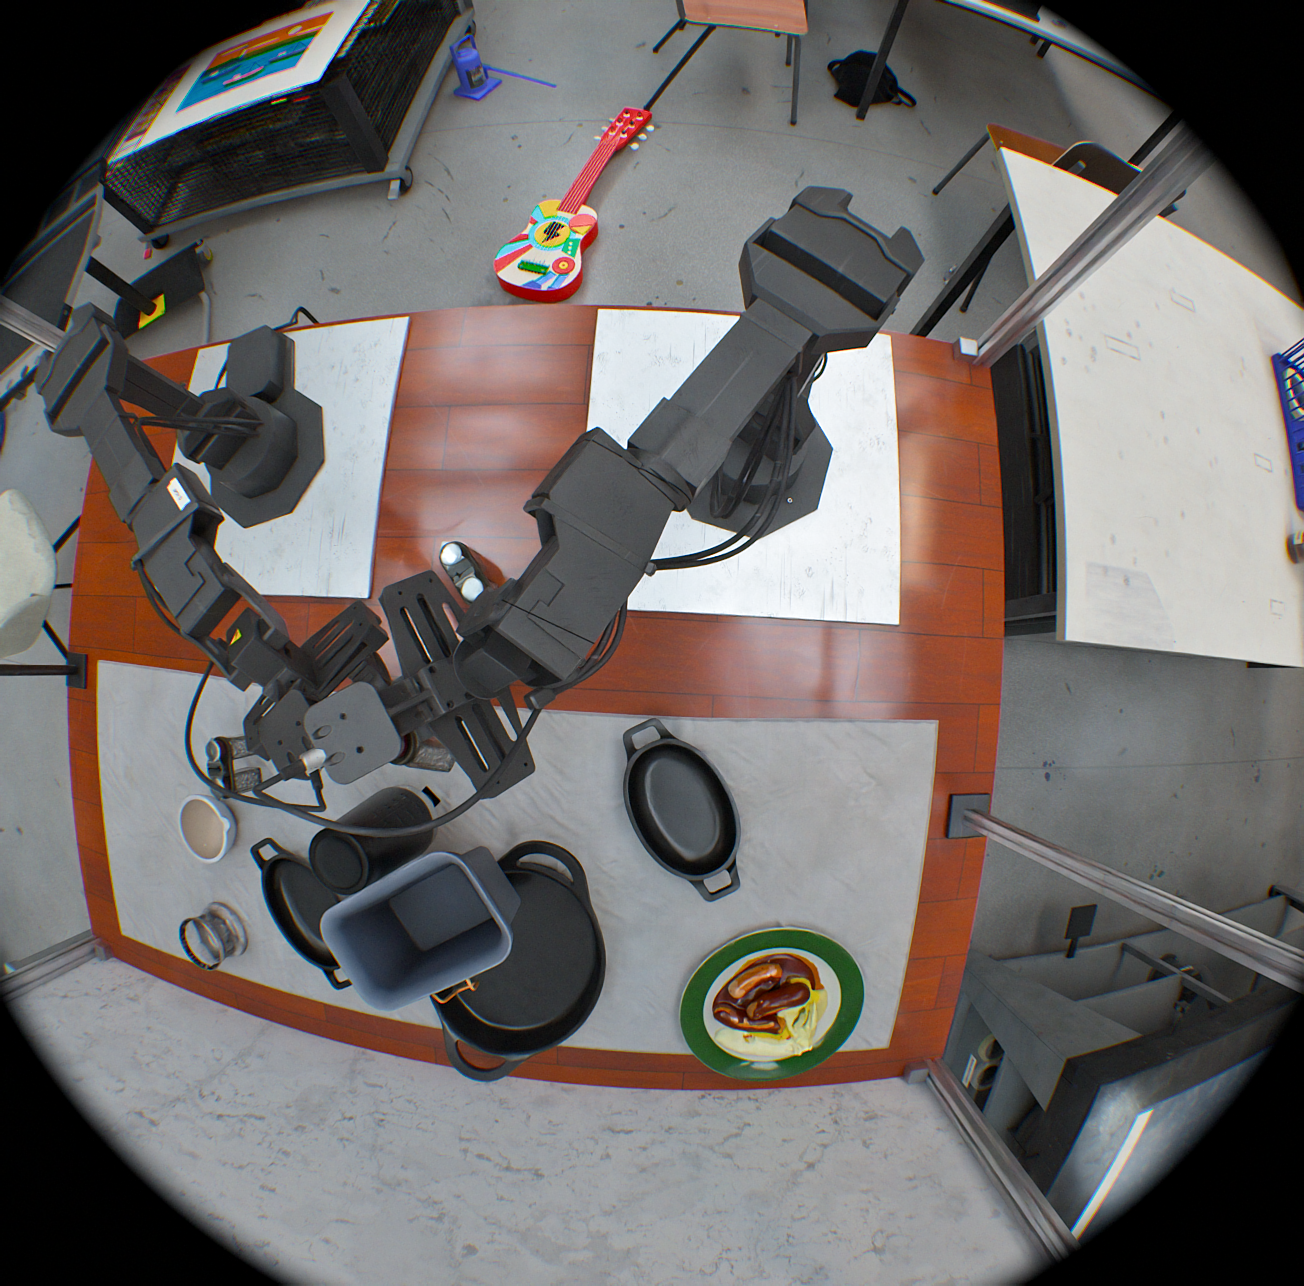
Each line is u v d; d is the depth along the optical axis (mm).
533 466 828
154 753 815
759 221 1713
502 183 1722
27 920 1635
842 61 1690
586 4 1763
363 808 661
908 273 372
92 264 1210
